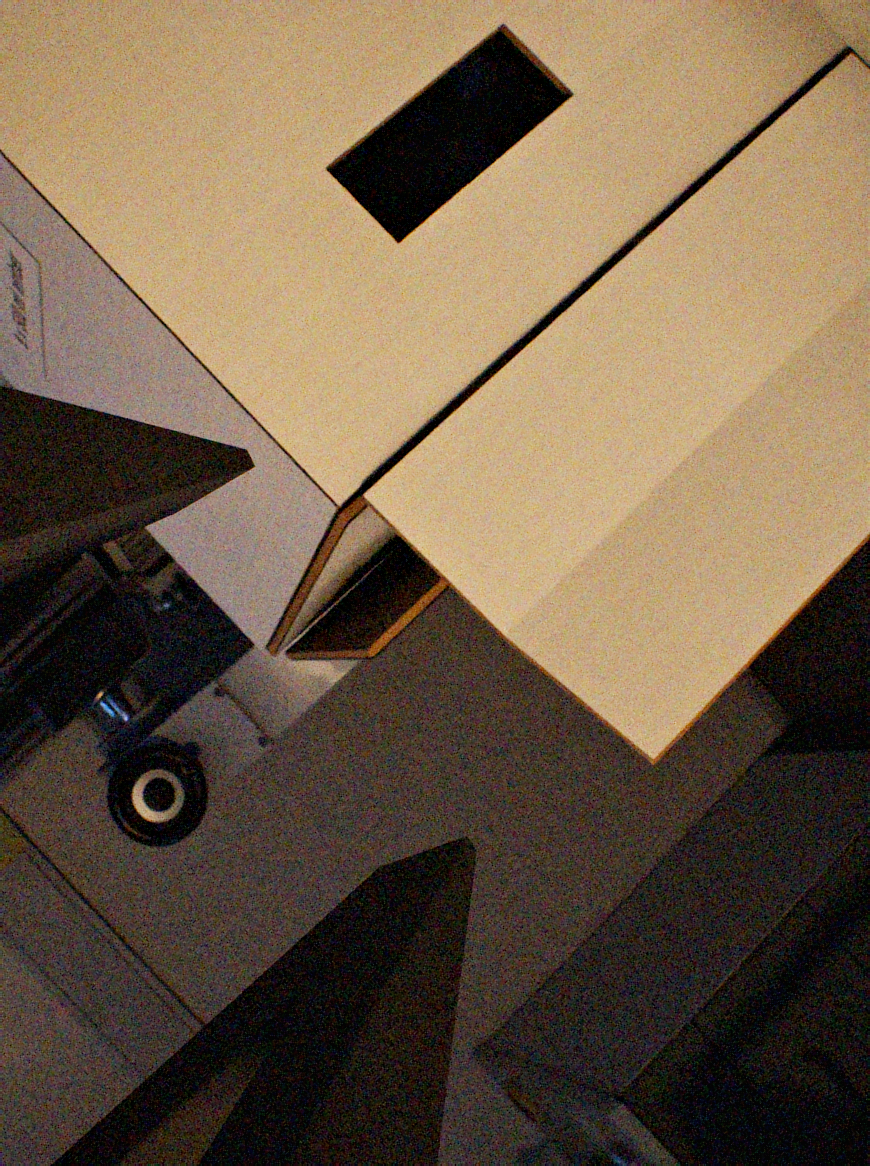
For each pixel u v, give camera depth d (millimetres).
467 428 589
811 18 655
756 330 611
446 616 3453
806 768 3337
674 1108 2763
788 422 598
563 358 600
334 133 610
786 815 3215
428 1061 133
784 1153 2805
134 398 679
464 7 629
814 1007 2845
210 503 704
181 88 603
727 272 616
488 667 3466
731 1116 2787
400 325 600
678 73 639
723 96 641
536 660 567
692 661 562
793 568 574
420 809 3400
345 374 593
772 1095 2810
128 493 132
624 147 629
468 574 576
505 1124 3381
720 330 609
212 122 602
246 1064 138
